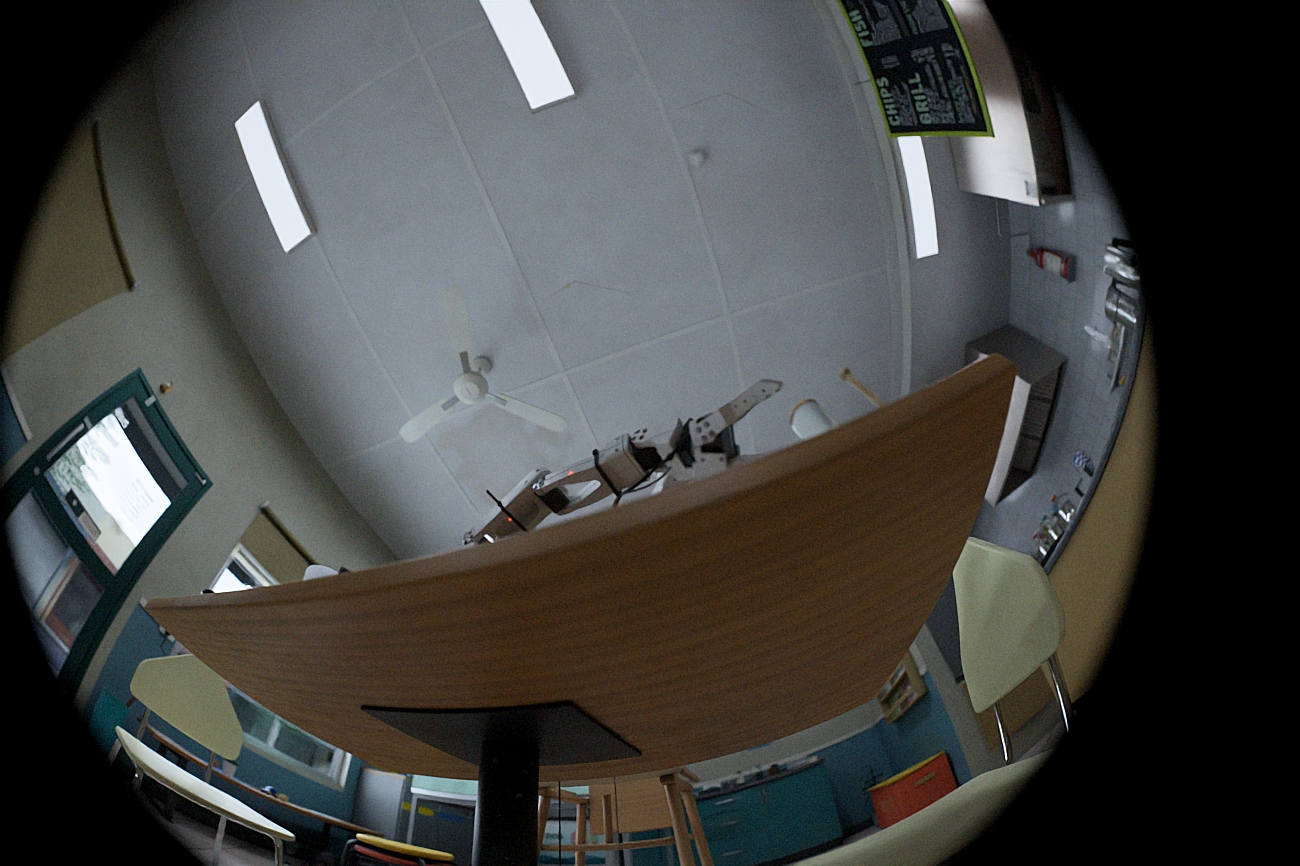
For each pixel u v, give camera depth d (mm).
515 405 2471
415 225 2234
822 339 2656
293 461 2812
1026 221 1633
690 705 342
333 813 1484
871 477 190
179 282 1887
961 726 1093
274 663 326
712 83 1802
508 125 1954
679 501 205
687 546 207
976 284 2208
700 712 359
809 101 1794
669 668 286
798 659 306
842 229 2235
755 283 2462
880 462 185
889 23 969
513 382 2799
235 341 2442
